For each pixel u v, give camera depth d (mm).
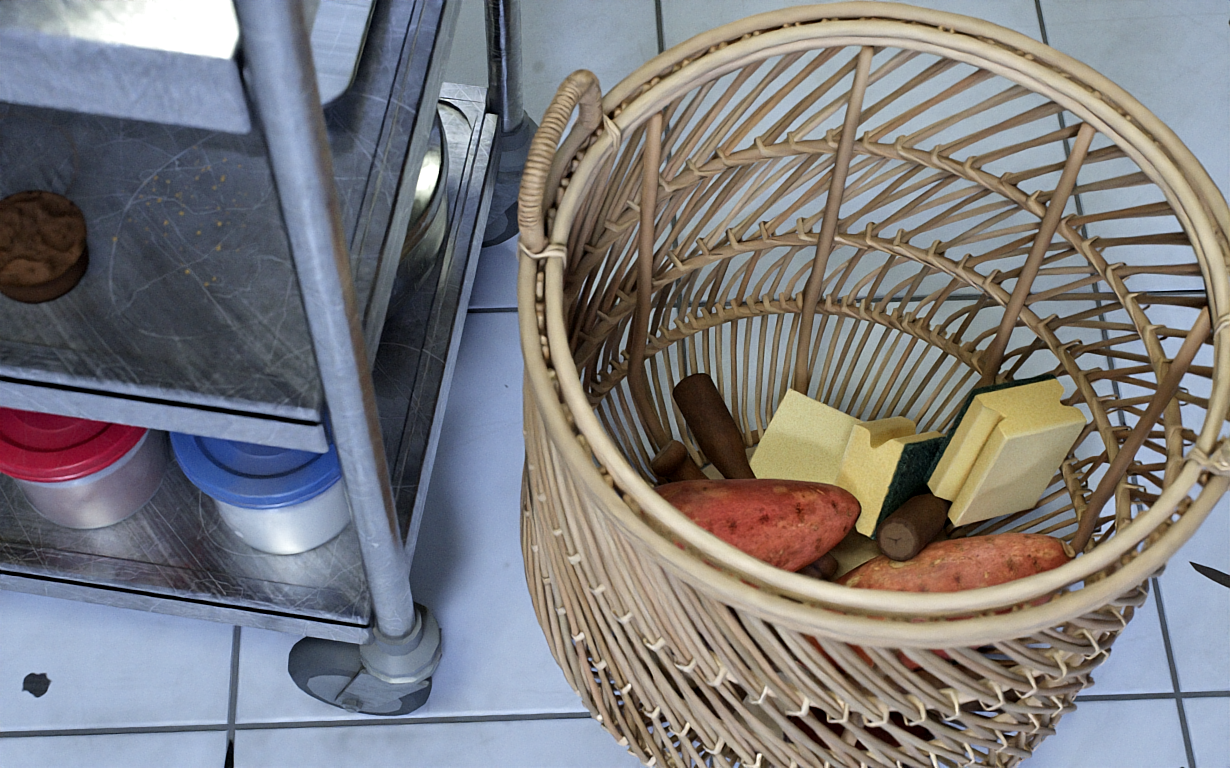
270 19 643
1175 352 1457
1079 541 1245
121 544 1165
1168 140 1030
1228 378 953
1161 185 1029
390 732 1293
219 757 1282
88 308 936
